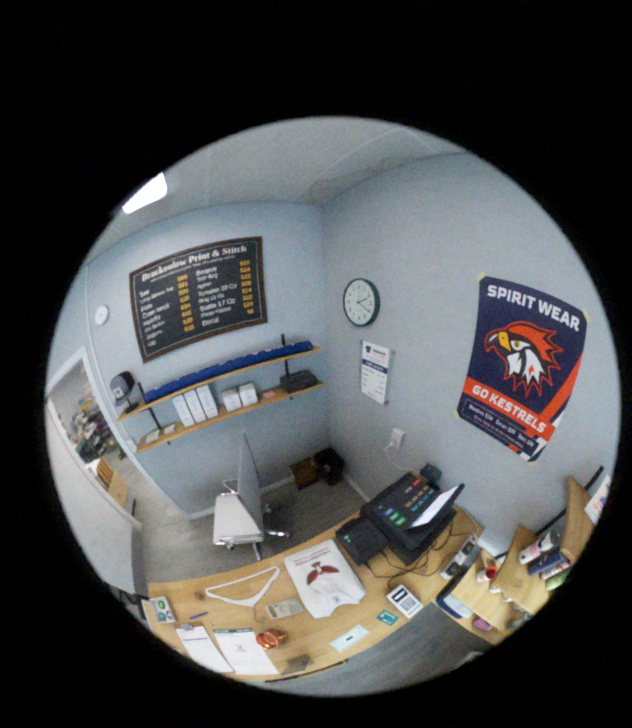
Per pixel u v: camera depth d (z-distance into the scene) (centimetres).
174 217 35.0
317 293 123.1
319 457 202.8
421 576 50.1
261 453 162.9
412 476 86.4
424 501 70.3
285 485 199.2
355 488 192.0
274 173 33.6
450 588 59.2
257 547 122.0
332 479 188.1
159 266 50.3
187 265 62.7
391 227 56.9
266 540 140.1
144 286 50.2
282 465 185.0
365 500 179.9
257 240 78.6
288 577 54.5
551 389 28.9
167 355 82.8
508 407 47.2
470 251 36.4
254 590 46.3
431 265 53.6
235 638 20.9
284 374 141.4
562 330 18.9
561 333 19.7
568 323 15.5
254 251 82.3
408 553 54.6
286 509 172.5
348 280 99.2
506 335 40.3
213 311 89.0
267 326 116.1
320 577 53.3
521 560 24.4
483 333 48.4
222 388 117.2
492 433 55.8
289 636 28.5
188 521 139.3
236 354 112.8
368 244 73.4
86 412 143.3
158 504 144.2
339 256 95.5
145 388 79.4
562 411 25.4
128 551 54.6
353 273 93.0
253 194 49.6
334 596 44.8
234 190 38.8
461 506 76.0
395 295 76.8
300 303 120.5
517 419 44.3
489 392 53.6
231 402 111.2
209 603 33.3
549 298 19.0
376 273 79.7
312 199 69.4
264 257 89.0
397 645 43.9
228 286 86.4
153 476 101.6
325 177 43.5
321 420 186.5
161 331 72.7
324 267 112.9
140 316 57.9
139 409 68.2
